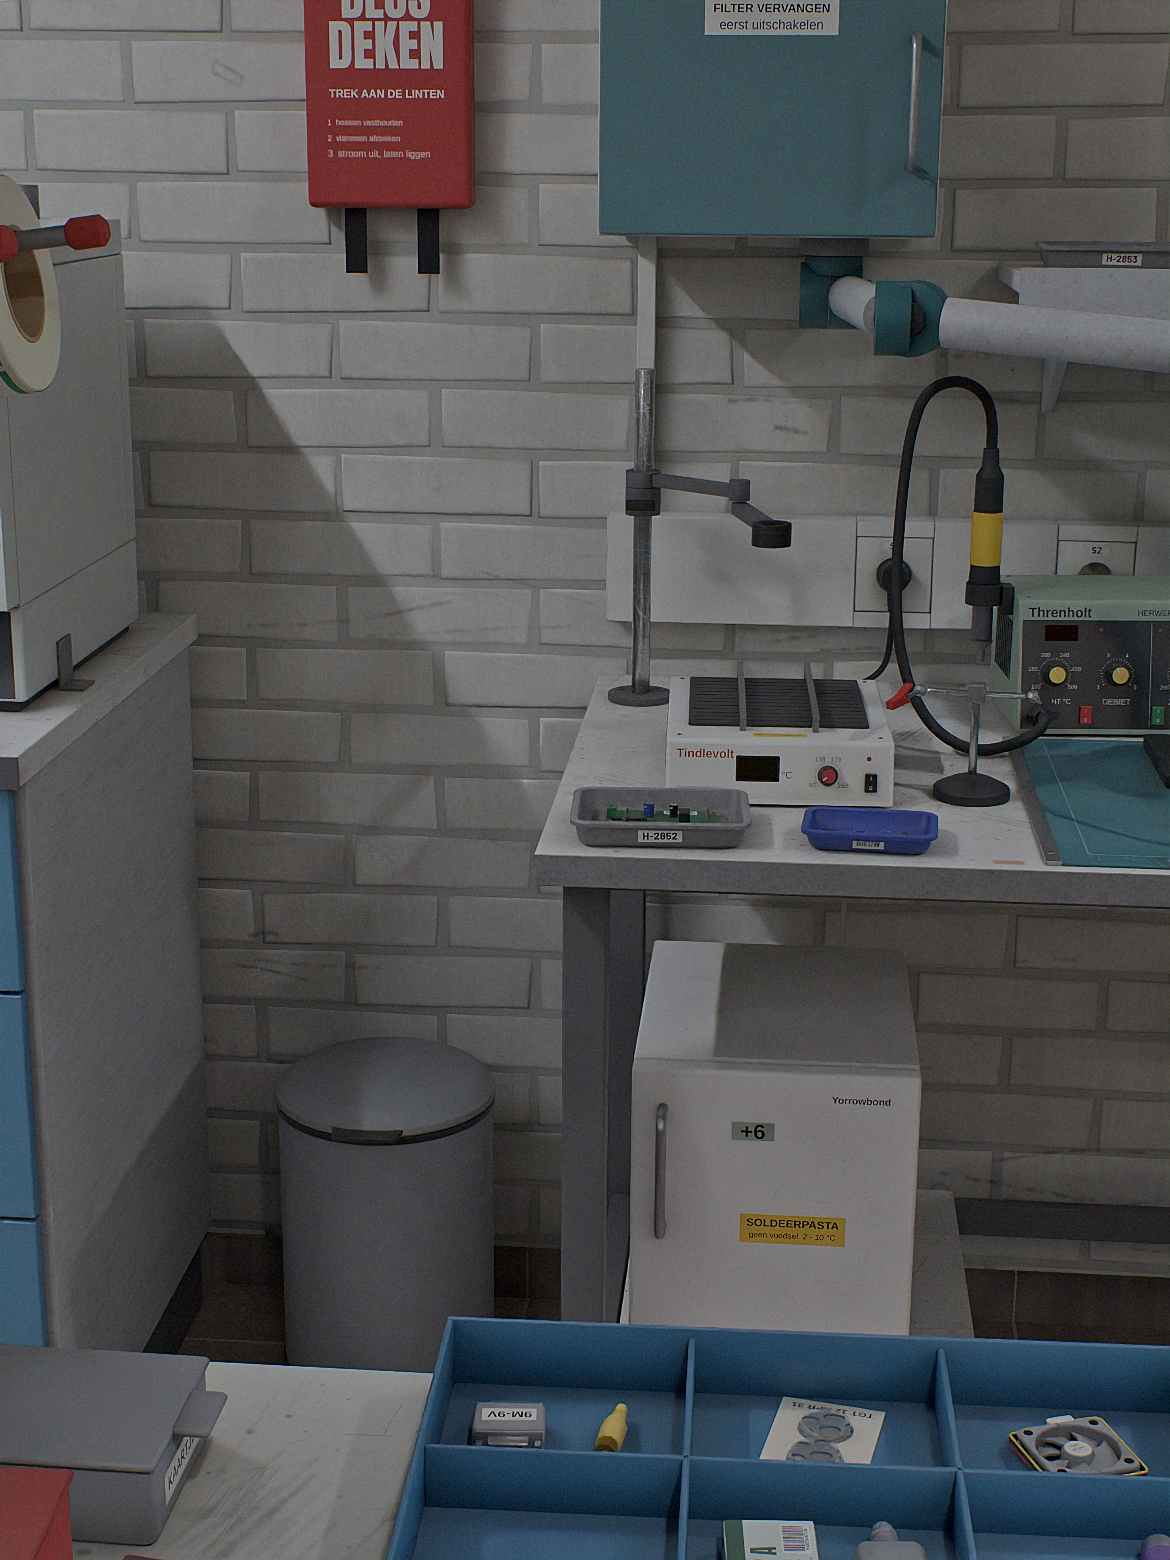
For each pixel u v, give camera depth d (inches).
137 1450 36.48
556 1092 110.80
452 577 104.46
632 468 102.39
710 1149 85.73
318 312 101.85
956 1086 109.02
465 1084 101.69
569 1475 37.05
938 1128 109.52
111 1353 39.37
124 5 98.92
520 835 107.58
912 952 107.29
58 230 35.45
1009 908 106.41
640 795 82.80
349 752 107.24
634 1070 85.19
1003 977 107.28
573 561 103.77
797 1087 84.75
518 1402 39.65
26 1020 84.75
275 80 99.22
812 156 89.83
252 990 110.88
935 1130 109.56
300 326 101.99
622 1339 40.64
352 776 107.50
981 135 97.22
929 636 103.32
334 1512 37.50
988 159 97.46
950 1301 97.33
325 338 102.04
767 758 83.81
